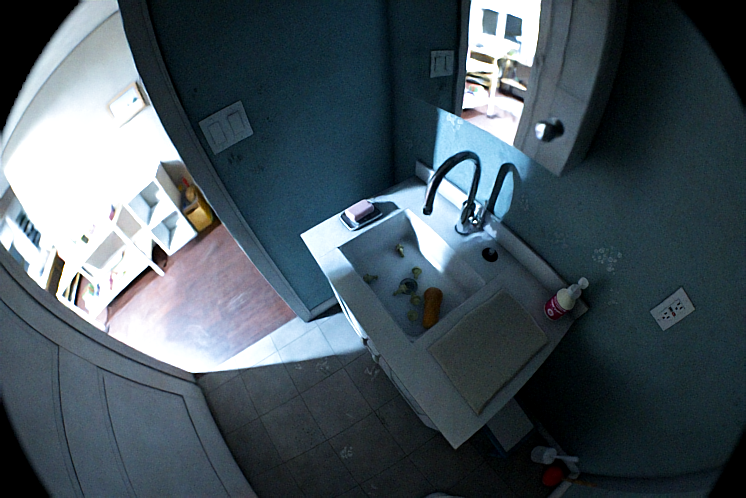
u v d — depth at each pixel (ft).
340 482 3.237
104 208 3.836
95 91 2.052
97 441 0.926
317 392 4.162
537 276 2.091
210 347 4.676
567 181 1.394
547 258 1.937
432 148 2.513
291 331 4.835
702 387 0.510
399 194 2.829
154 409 2.377
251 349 4.647
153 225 5.343
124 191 4.771
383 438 3.665
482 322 1.939
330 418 3.896
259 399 4.085
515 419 3.089
